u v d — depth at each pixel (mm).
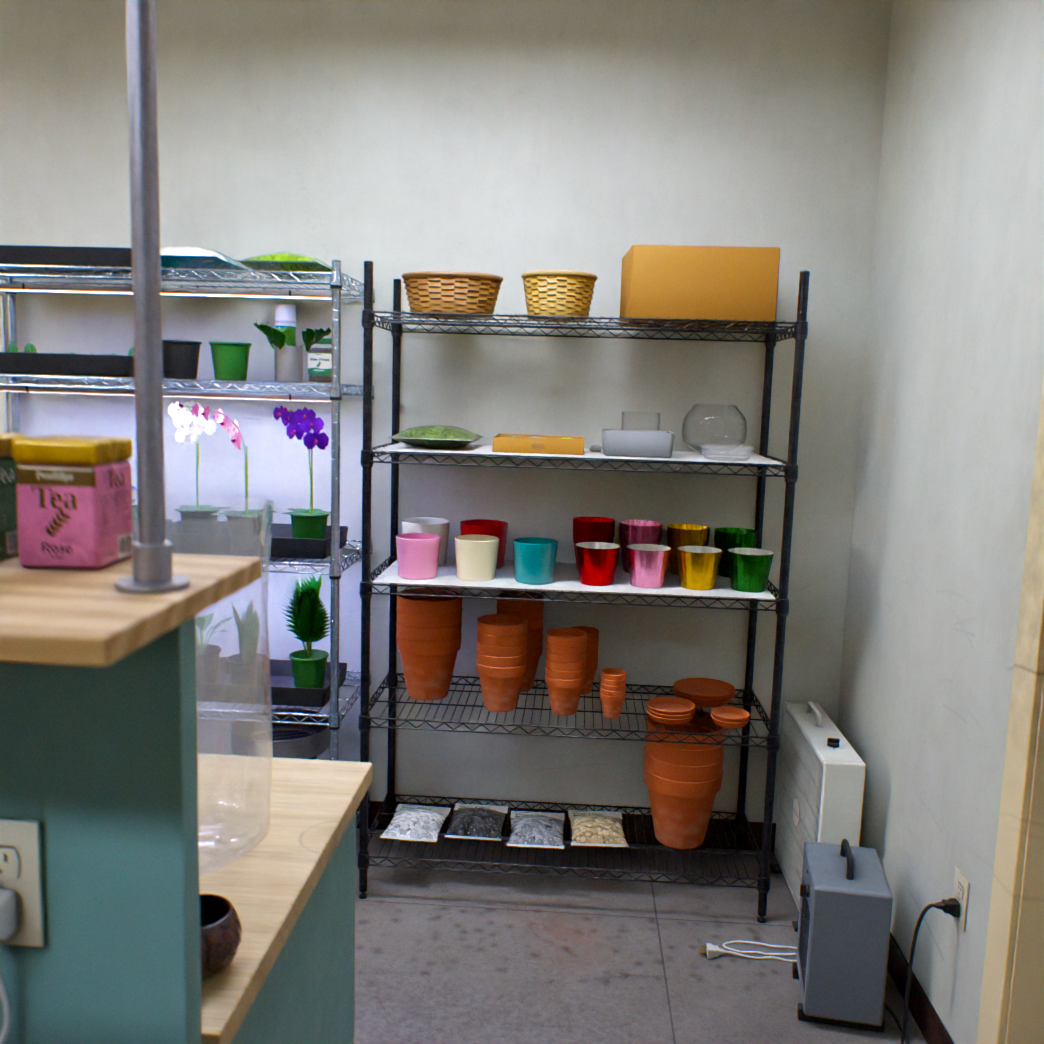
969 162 2221
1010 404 1962
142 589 782
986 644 2032
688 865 3090
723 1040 2255
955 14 2342
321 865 1234
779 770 3167
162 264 2712
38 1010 851
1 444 892
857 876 2317
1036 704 1789
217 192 3032
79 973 844
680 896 2897
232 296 2853
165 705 807
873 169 2907
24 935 836
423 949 2583
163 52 2986
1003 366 2001
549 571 2738
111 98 3014
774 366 2999
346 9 2937
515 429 3073
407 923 2706
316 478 3133
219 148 3014
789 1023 2324
